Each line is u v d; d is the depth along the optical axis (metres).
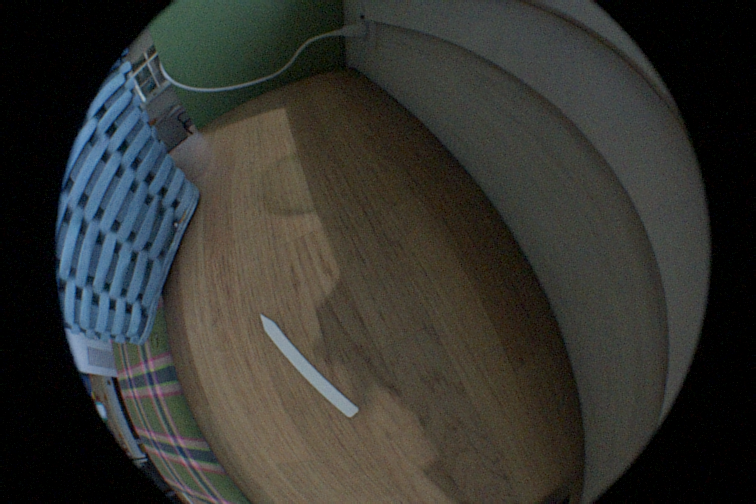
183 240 0.158
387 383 0.125
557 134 0.087
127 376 0.076
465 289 0.150
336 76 0.279
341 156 0.195
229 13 0.091
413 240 0.163
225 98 0.255
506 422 0.108
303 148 0.201
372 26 0.171
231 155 0.202
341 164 0.191
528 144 0.114
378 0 0.113
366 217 0.170
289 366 0.126
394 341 0.136
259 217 0.168
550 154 0.100
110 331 0.054
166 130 1.218
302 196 0.177
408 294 0.148
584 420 0.092
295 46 0.236
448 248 0.162
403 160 0.194
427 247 0.161
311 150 0.199
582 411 0.099
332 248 0.159
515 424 0.106
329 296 0.146
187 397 0.099
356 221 0.168
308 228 0.165
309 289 0.147
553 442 0.090
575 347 0.120
